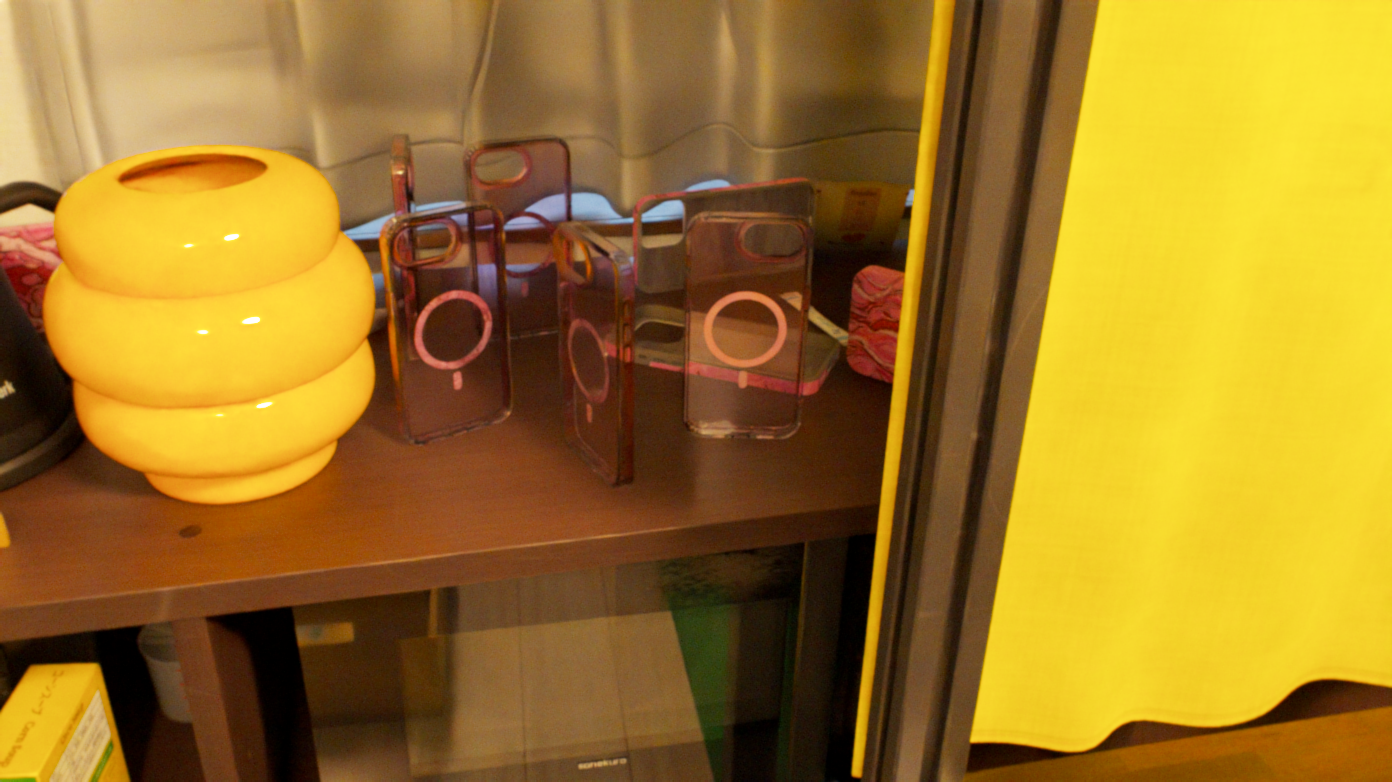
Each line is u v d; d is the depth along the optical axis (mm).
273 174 663
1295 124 546
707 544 706
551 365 875
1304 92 540
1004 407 510
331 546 670
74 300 633
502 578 682
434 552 667
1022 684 674
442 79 1046
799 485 739
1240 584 663
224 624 707
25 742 700
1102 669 662
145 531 678
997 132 450
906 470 552
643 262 991
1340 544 682
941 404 507
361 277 696
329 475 735
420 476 737
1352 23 528
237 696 728
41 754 692
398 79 1035
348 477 733
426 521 694
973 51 460
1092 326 573
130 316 620
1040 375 584
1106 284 563
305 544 671
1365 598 721
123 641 963
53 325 642
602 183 1117
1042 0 440
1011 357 499
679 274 1011
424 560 664
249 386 642
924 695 579
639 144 1050
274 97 1022
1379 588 717
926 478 529
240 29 986
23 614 620
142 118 963
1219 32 508
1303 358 600
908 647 567
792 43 1059
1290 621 686
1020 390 508
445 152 1081
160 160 715
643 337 921
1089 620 647
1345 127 548
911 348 549
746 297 750
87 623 631
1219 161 533
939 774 609
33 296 887
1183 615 677
